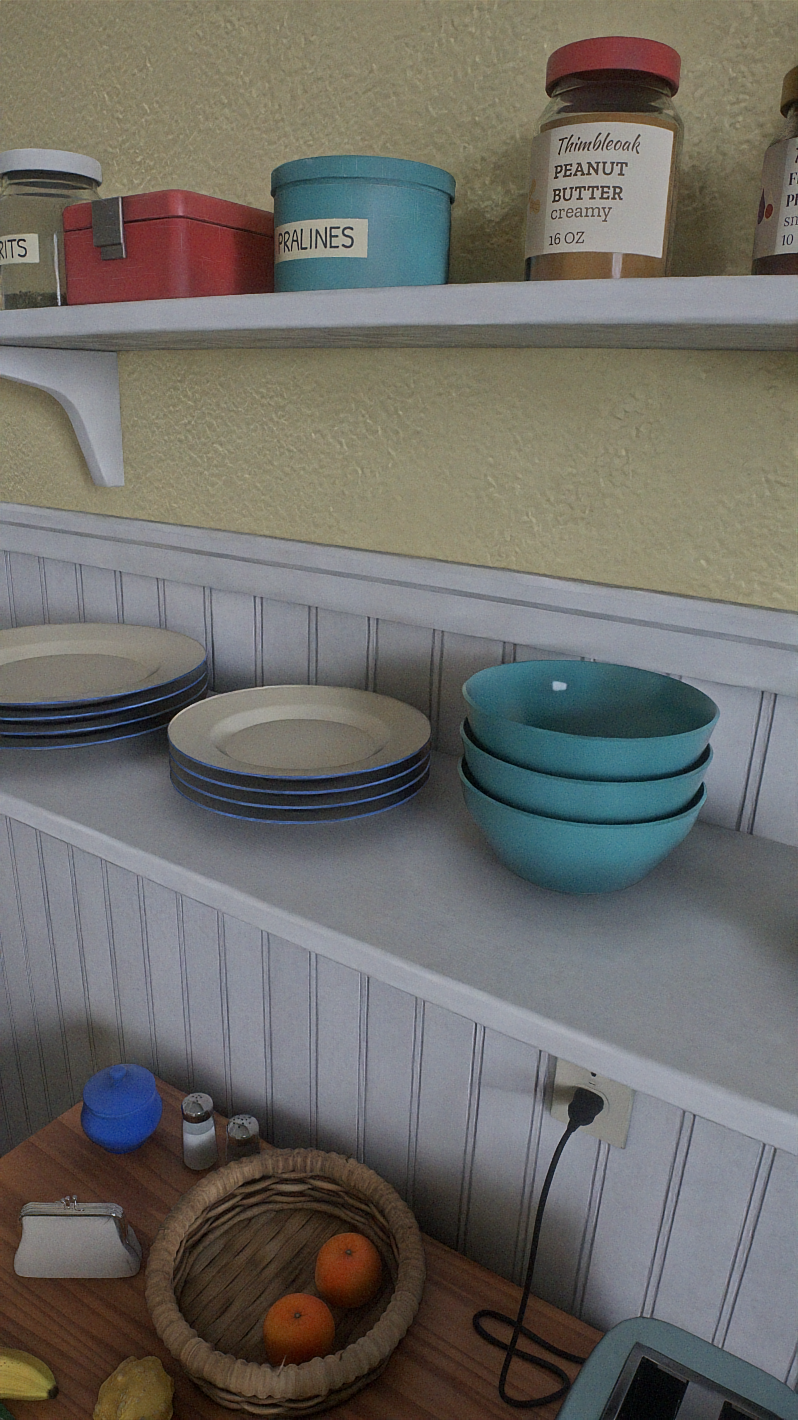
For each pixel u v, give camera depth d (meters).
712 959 0.475
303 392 0.731
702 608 0.583
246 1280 0.822
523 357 0.621
